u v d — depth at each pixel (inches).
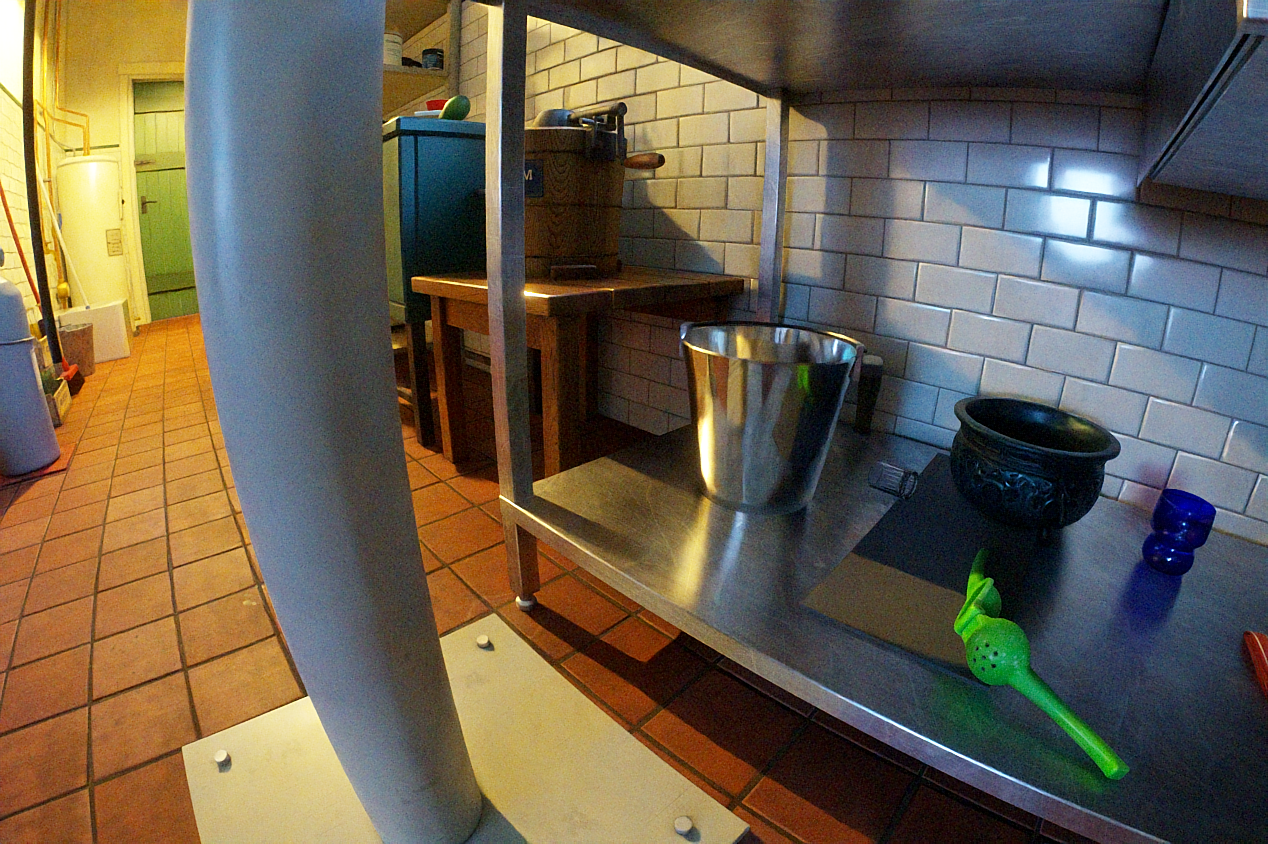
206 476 45.23
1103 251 27.20
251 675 23.83
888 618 19.79
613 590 34.20
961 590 21.14
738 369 25.07
